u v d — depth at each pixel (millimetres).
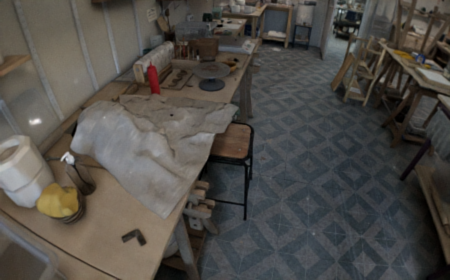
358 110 2742
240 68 1535
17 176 581
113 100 1135
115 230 643
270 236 1492
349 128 2439
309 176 1905
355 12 4846
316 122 2504
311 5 3948
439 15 1931
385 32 3825
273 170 1957
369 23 4002
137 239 627
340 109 2737
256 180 1872
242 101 2063
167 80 1376
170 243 1133
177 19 2137
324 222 1563
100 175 808
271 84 3163
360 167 1981
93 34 1145
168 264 1203
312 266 1314
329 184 1835
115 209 701
